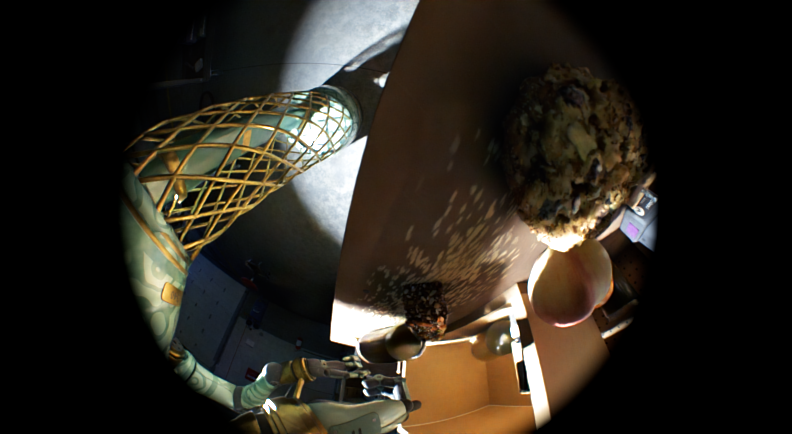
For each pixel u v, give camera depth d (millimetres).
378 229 95
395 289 137
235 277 3122
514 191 67
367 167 75
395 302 155
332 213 1220
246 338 2266
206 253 2788
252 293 3423
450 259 107
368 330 260
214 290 2640
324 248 1476
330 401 54
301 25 446
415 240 98
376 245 103
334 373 193
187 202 1482
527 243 96
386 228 95
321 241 1421
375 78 687
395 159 72
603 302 59
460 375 234
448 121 59
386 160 72
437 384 214
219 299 2560
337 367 218
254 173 1060
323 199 1154
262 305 3051
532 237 92
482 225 88
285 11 357
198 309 1878
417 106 57
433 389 202
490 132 59
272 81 655
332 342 3359
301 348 2851
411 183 78
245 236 1615
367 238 100
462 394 185
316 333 3415
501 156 62
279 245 1570
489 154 65
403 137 66
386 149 69
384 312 177
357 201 86
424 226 92
